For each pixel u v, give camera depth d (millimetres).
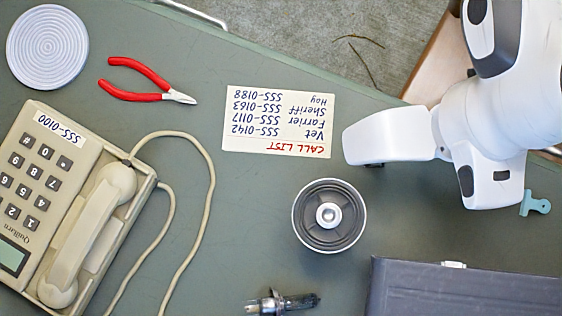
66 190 1151
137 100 1191
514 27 869
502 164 959
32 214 1152
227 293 1173
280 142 1180
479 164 947
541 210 1135
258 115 1184
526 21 867
